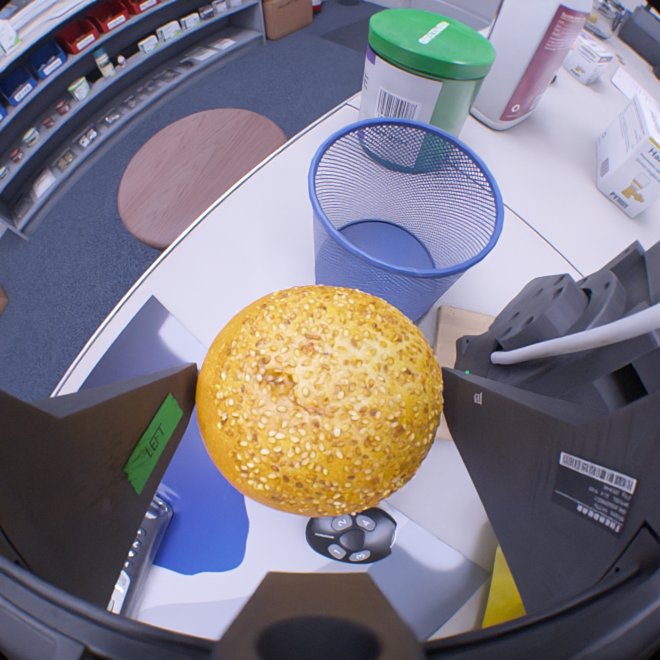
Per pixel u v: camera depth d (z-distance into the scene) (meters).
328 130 0.253
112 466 0.056
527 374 0.082
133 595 0.146
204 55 1.446
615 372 0.066
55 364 1.127
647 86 0.380
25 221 1.179
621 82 0.346
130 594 0.143
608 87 0.330
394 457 0.077
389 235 0.224
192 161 0.497
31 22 0.566
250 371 0.079
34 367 1.118
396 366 0.080
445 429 0.188
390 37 0.138
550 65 0.176
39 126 1.014
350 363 0.078
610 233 0.241
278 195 0.235
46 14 0.599
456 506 0.185
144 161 0.497
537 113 0.278
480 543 0.178
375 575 0.172
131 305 0.212
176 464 0.187
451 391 0.092
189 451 0.189
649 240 0.244
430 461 0.192
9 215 1.160
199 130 0.515
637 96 0.178
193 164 0.496
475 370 0.164
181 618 0.158
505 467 0.064
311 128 0.255
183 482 0.184
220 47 1.474
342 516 0.172
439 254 0.206
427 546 0.177
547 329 0.083
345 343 0.080
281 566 0.173
